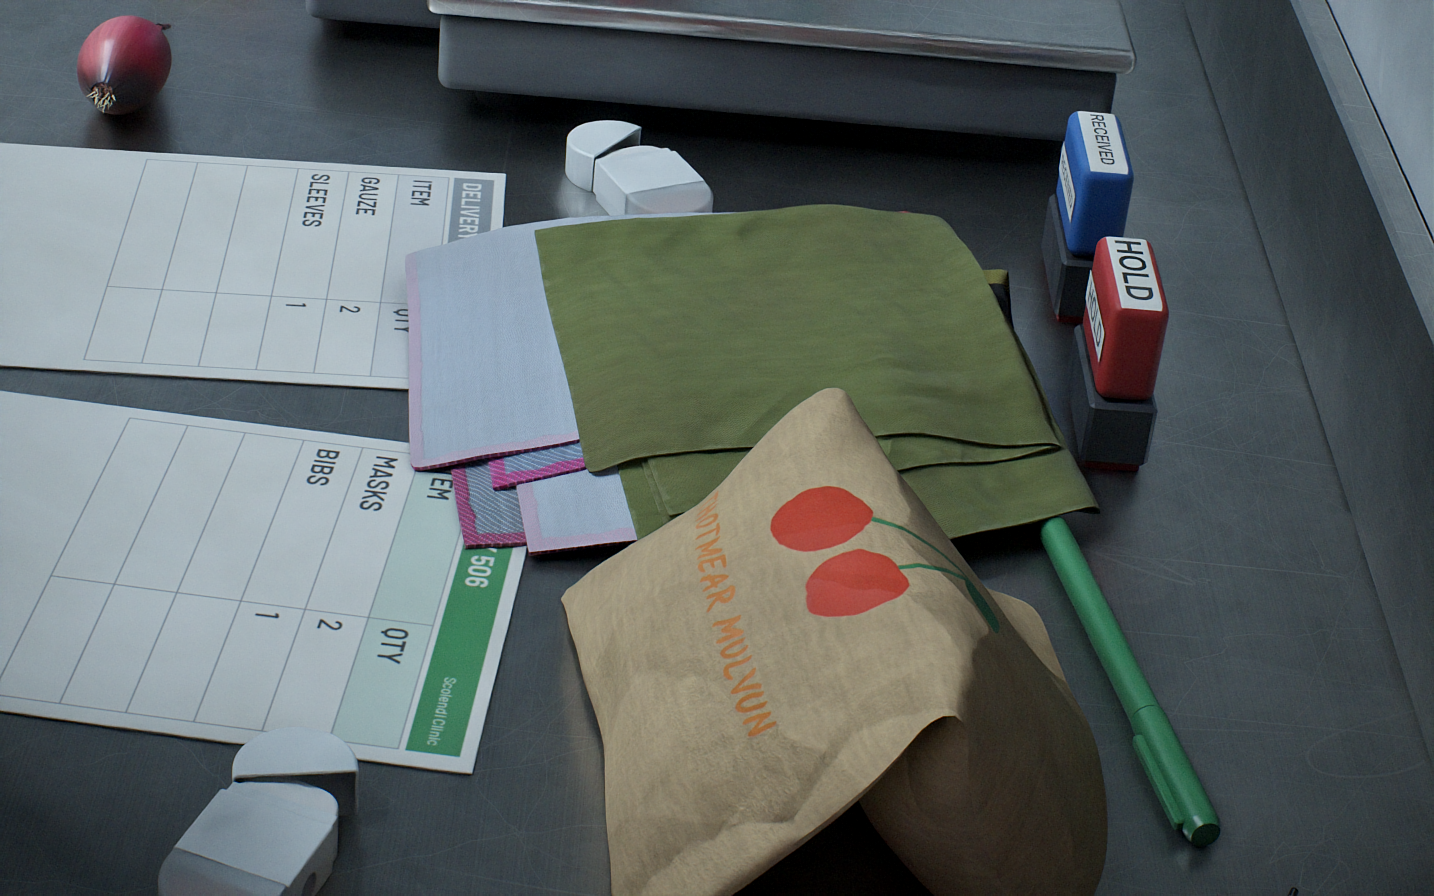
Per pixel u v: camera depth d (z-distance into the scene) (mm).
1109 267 852
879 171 1025
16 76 1024
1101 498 844
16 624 733
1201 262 986
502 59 1015
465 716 719
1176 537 829
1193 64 1140
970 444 833
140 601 748
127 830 668
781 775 639
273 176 972
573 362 847
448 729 714
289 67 1054
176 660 727
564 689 735
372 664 735
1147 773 721
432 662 738
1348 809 721
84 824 668
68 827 666
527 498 804
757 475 723
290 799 666
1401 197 852
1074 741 706
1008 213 1005
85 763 688
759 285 887
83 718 702
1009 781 652
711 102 1024
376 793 690
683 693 667
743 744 647
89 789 679
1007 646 684
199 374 853
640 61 1016
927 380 846
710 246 902
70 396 836
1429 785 733
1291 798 723
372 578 769
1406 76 888
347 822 679
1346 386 866
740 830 639
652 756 661
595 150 985
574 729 721
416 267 904
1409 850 708
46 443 811
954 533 804
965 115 1027
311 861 647
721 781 645
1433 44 860
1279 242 975
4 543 765
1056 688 727
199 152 985
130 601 748
